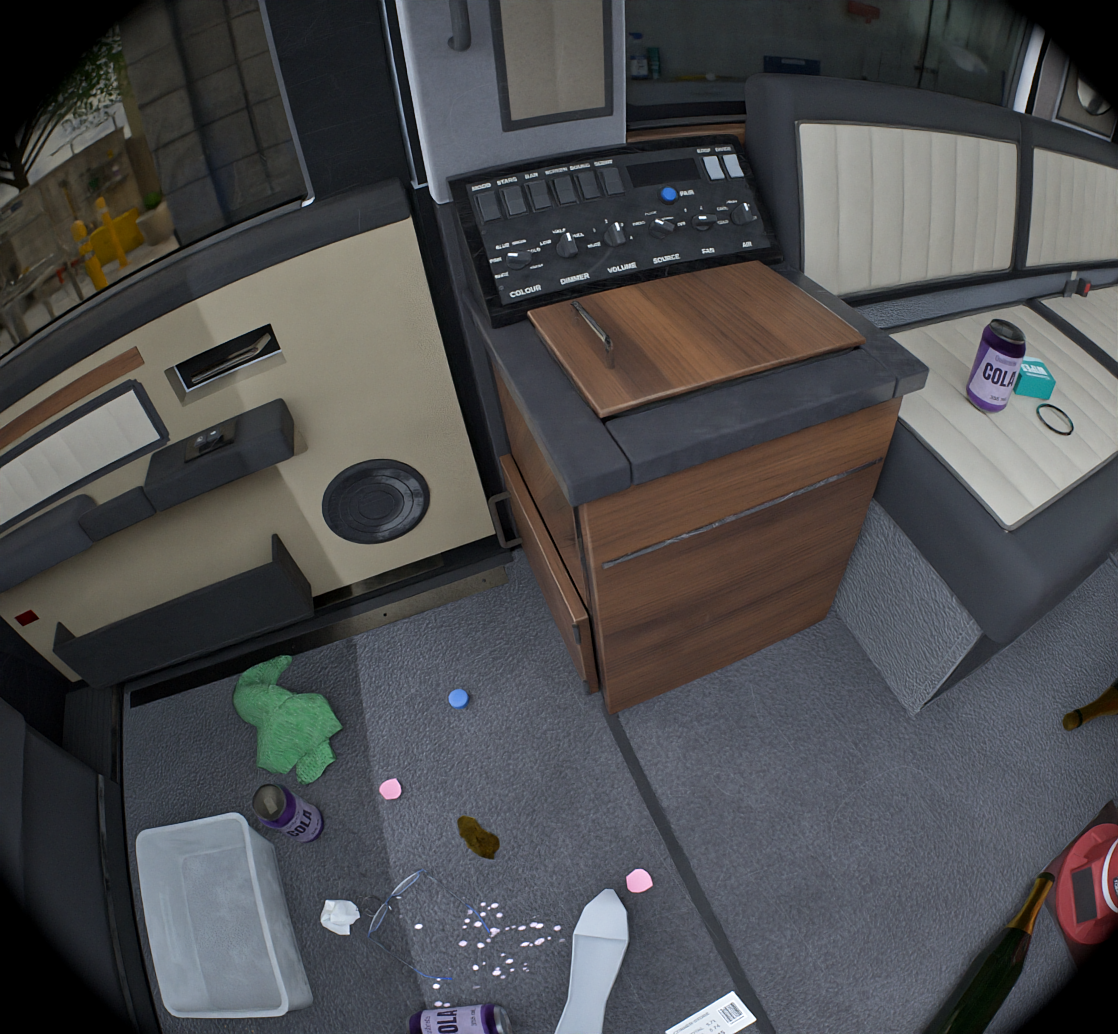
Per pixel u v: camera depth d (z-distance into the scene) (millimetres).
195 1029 508
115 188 503
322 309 691
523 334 646
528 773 819
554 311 648
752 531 661
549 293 660
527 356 615
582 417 540
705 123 731
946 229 786
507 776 818
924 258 810
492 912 681
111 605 849
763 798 755
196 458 680
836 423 584
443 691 919
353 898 695
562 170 636
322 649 986
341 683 939
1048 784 663
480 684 923
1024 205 816
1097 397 696
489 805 789
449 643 977
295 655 981
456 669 944
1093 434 637
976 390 669
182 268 581
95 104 394
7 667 820
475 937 657
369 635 999
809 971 573
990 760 718
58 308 572
